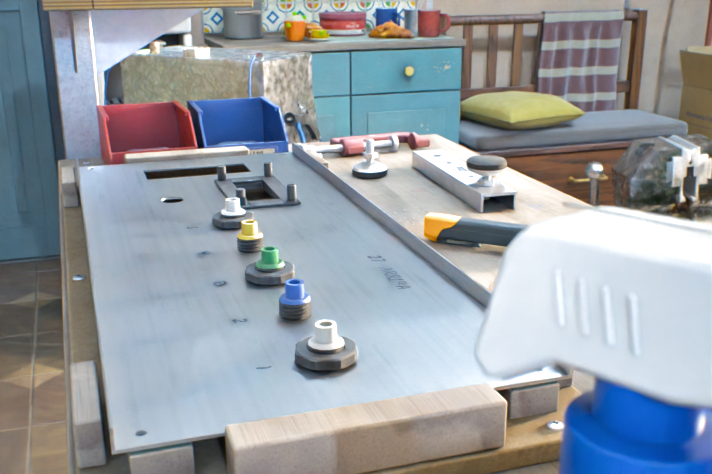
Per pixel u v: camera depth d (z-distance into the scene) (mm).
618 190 2663
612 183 2695
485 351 199
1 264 3217
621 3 3713
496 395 446
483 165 911
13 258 3244
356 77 2957
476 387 455
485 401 440
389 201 950
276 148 1092
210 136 1196
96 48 1170
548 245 178
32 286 3000
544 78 3565
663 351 161
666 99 3933
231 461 408
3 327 2669
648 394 167
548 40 3518
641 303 163
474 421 437
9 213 3201
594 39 3582
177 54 2270
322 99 2943
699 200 2586
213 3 1062
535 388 475
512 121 3116
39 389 2285
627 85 3716
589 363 176
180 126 1154
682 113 3645
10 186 3173
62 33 1121
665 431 171
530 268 183
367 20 3378
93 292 569
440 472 438
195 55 2203
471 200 928
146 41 1187
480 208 907
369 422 421
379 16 3172
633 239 165
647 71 3856
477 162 915
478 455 443
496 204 938
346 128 3001
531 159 3229
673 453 169
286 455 409
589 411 184
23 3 2993
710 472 170
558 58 3556
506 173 1071
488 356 198
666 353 161
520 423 473
